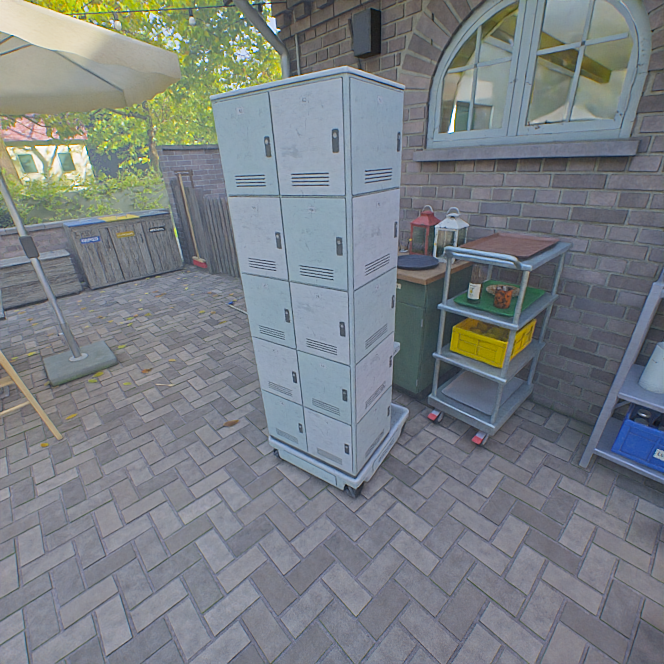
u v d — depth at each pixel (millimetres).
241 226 1332
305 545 1515
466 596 1303
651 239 1588
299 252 1225
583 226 1764
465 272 2211
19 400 2585
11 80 2768
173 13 11860
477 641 1172
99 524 1639
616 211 1645
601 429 1680
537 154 1763
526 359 1863
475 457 1916
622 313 1773
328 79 922
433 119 2150
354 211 1068
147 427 2258
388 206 1248
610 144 1542
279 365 1565
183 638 1219
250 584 1376
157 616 1282
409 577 1375
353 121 957
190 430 2219
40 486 1853
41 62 2639
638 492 1658
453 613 1255
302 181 1096
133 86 2930
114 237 4934
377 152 1100
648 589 1280
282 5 2561
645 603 1238
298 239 1203
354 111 950
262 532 1577
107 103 3146
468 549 1463
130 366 2985
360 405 1451
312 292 1270
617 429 1854
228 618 1271
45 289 2676
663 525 1504
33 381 2831
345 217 1066
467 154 2016
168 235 5425
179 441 2133
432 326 2137
